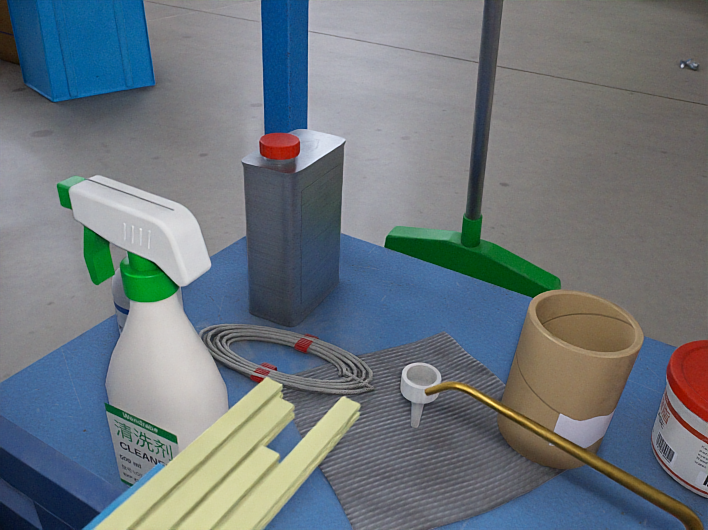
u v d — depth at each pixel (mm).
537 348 483
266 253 633
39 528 392
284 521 467
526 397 505
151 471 273
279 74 734
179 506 249
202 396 407
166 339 390
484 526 471
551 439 332
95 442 522
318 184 624
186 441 413
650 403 594
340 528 464
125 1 1856
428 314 699
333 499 485
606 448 543
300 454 274
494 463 522
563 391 479
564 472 519
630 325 498
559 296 526
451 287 747
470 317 698
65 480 344
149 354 391
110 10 1836
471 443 540
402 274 767
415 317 693
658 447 525
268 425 288
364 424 552
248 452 275
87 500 334
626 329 504
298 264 635
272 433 291
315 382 581
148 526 241
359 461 517
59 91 1830
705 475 489
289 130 763
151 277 368
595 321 530
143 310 382
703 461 484
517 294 742
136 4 1879
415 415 542
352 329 669
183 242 351
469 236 874
